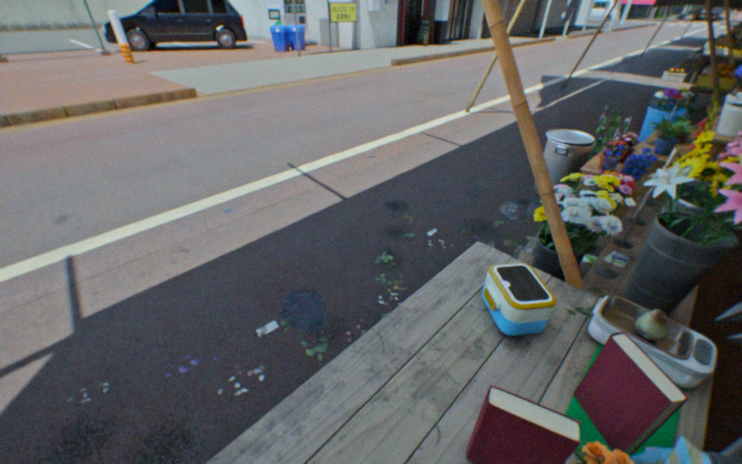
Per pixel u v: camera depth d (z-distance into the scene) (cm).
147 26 994.9
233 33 1088.1
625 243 164.8
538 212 136.0
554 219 116.9
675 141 196.2
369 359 90.2
